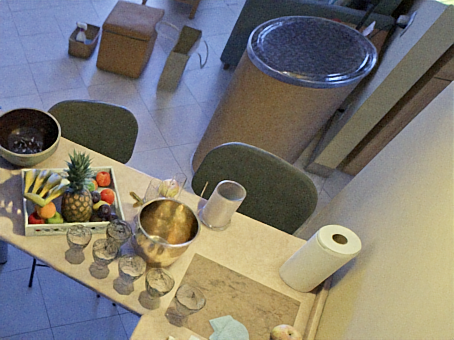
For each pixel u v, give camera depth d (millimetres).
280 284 1633
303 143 2632
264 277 1648
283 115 2453
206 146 2946
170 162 3211
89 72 3810
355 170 3101
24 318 2509
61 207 1719
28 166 1961
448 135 1419
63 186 1712
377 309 1216
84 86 3704
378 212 1561
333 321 1419
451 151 1341
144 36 3446
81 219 1700
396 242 1323
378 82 2665
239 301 1591
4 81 3738
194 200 1853
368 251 1460
